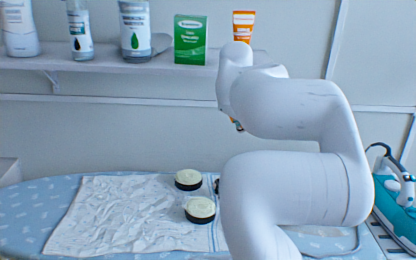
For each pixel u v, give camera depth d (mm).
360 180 362
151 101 1156
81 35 858
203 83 1144
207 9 1036
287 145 1264
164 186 1068
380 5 1044
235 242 352
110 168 1291
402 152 1281
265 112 418
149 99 1153
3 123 1194
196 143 1251
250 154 380
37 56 908
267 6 1037
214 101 1162
